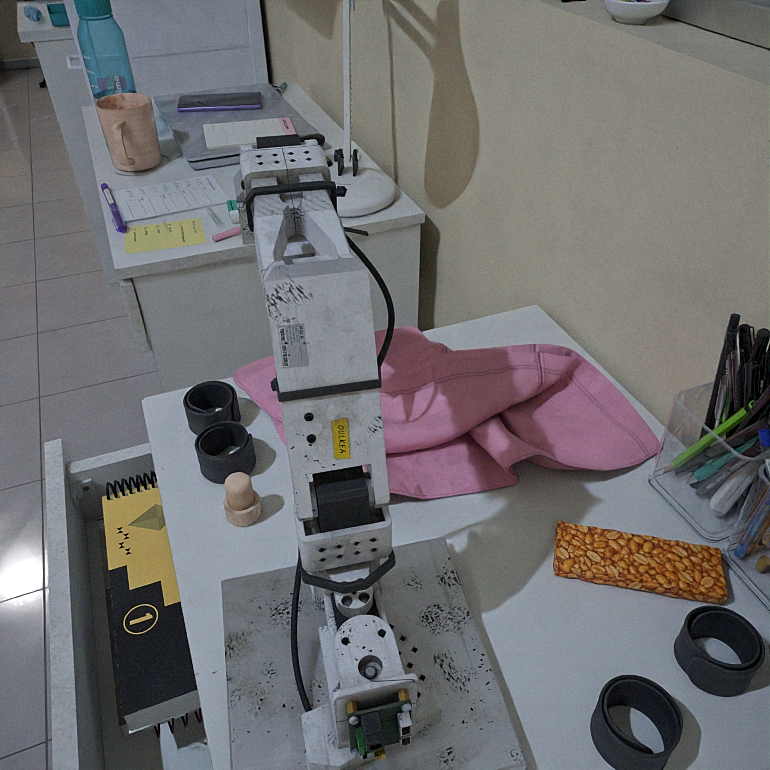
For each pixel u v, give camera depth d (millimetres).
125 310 2168
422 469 599
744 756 423
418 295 1078
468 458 610
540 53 704
